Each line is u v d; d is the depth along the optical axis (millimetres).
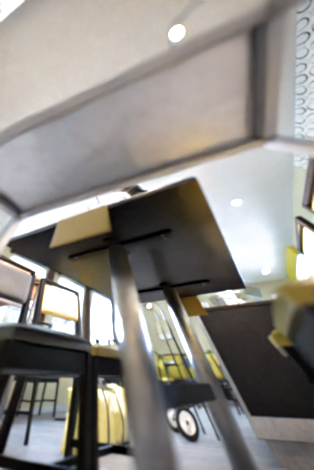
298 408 1073
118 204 516
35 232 611
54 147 432
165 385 372
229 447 482
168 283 904
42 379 2684
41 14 1615
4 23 1656
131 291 471
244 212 3451
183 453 1170
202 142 422
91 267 783
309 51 1695
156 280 878
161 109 372
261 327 1426
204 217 548
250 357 1322
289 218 3570
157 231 599
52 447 1272
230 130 402
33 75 1933
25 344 441
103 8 1588
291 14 1610
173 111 375
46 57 1827
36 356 447
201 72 328
